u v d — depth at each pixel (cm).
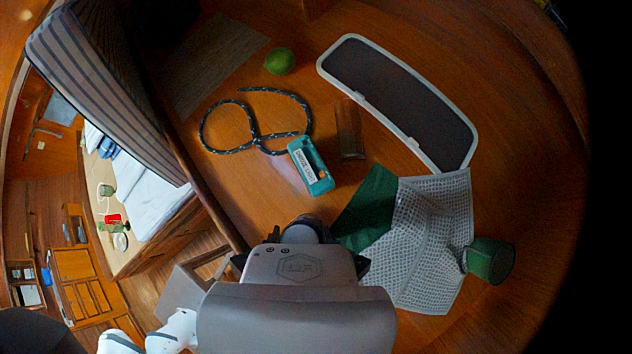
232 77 47.1
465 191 22.9
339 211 32.0
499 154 20.2
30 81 88.3
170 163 55.9
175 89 53.9
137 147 42.2
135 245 98.3
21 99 87.9
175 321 47.2
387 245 26.3
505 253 11.7
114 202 114.2
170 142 44.1
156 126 43.7
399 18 34.9
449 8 20.9
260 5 51.4
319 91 38.4
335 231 31.3
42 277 94.4
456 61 27.5
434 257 21.4
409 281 22.4
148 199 84.6
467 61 25.9
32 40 11.2
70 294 93.8
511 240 14.2
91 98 25.4
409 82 31.7
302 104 38.0
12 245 77.3
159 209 81.3
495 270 12.3
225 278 120.3
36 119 106.6
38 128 118.5
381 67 34.2
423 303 20.6
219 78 48.4
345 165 33.5
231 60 48.6
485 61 21.2
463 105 25.9
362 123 33.9
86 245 154.8
